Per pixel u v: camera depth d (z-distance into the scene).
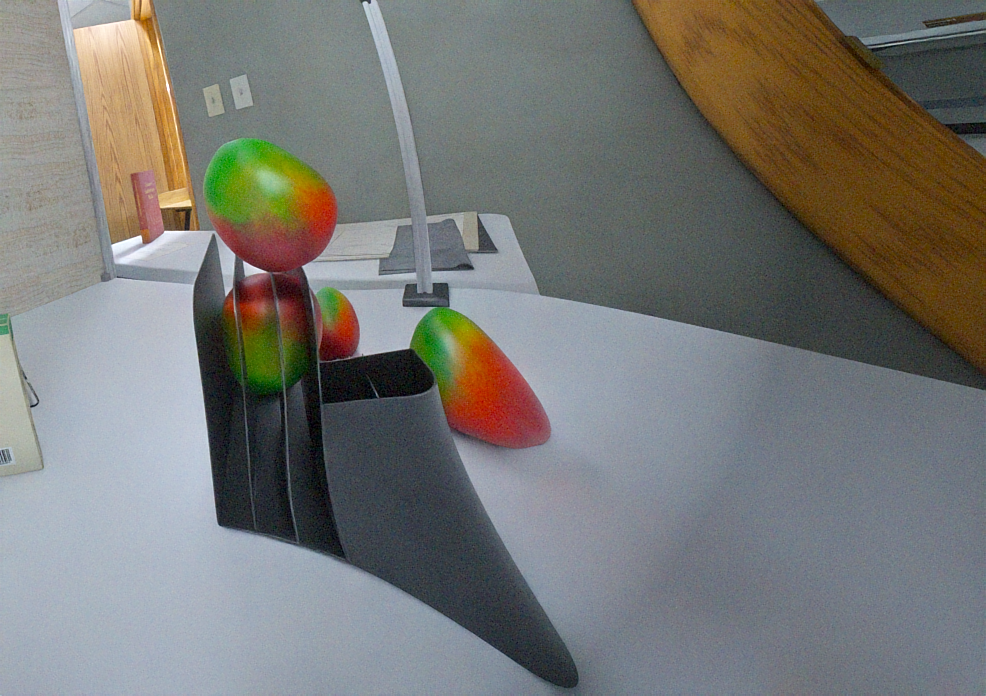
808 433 0.228
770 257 0.556
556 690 0.139
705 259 0.575
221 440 0.233
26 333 0.639
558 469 0.194
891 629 0.168
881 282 0.529
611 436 0.211
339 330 0.325
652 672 0.146
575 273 0.641
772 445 0.219
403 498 0.150
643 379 0.248
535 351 0.270
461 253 0.486
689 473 0.200
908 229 0.518
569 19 0.623
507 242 0.501
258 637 0.143
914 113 0.514
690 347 0.277
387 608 0.148
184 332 0.533
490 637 0.142
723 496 0.194
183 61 1.491
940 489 0.213
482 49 0.718
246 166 0.210
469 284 0.426
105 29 2.578
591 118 0.614
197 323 0.208
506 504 0.179
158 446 0.289
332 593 0.152
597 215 0.619
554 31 0.635
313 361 0.193
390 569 0.152
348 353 0.322
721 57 0.550
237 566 0.165
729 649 0.154
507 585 0.141
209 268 0.294
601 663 0.145
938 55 3.350
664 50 0.571
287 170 0.200
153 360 0.464
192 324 0.555
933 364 0.533
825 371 0.268
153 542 0.186
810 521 0.191
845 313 0.544
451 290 0.394
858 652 0.161
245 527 0.181
